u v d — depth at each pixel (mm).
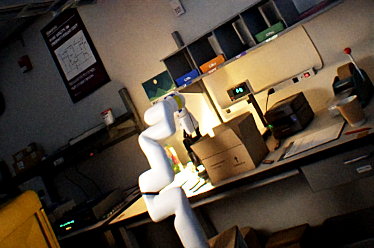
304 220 2715
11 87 4206
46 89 3921
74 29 3615
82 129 3728
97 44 3498
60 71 3769
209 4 2885
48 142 4005
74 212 2935
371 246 2057
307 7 2530
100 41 3475
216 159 2151
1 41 4197
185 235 1721
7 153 4388
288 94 2664
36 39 3906
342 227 2423
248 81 2682
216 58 2558
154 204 1756
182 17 3016
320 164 1824
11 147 4336
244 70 2807
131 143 3436
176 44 2999
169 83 3152
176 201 1740
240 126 2092
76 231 2843
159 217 1746
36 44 3915
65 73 3747
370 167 1713
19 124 4213
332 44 2480
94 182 3560
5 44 4168
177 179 2757
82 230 2771
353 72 2182
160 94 3211
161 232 3385
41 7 2934
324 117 2304
